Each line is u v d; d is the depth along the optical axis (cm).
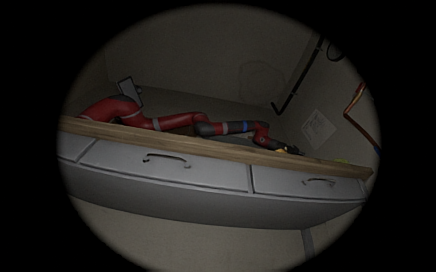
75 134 44.0
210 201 46.0
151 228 71.5
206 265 62.4
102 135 44.3
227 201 45.2
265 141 94.4
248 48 170.2
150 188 41.6
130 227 69.1
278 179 47.0
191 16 143.7
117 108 67.5
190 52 177.6
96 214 68.8
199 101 204.9
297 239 80.0
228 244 72.8
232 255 68.4
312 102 139.1
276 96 218.1
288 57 173.7
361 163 77.6
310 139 132.6
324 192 45.9
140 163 41.3
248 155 47.5
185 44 170.0
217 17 144.2
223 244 72.4
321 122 121.8
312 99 139.7
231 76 199.8
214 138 114.2
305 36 150.2
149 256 60.1
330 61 116.5
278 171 49.9
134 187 42.2
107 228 65.0
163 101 184.8
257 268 64.1
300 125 153.3
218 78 203.1
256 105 232.5
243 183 43.1
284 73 190.5
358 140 83.1
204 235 74.5
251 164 50.2
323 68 126.8
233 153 47.2
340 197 45.2
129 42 165.9
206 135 81.2
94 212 69.3
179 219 67.8
